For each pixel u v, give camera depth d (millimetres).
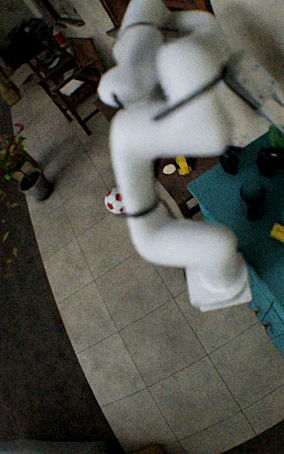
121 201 1813
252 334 1292
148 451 1053
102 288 1754
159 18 410
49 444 1255
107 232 1930
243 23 564
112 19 1405
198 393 1252
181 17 432
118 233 1891
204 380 1276
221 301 570
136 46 363
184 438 1146
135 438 1232
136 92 392
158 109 324
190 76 258
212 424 1136
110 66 2561
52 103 3221
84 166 2337
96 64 2111
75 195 2218
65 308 1792
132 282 1694
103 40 1987
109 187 2109
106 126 2486
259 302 899
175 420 1218
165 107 321
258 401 1107
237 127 1149
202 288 586
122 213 1952
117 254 1822
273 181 705
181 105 285
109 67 2639
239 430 1063
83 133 2579
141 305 1606
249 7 481
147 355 1456
